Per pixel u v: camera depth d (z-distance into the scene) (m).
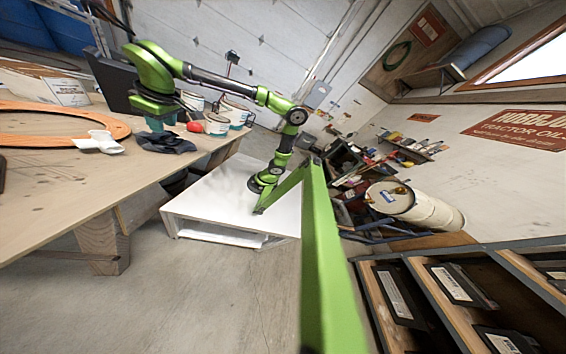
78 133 0.324
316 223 0.113
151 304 0.496
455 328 0.530
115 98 0.413
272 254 0.842
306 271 0.089
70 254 0.377
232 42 2.069
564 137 0.791
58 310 0.413
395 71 2.240
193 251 0.678
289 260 0.859
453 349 0.700
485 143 1.076
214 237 0.672
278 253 0.864
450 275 0.661
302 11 1.788
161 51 0.202
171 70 0.222
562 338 0.532
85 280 0.475
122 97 0.418
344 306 0.070
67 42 1.763
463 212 0.958
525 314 0.609
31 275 0.439
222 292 0.604
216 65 2.307
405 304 0.741
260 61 2.224
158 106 0.261
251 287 0.664
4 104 0.287
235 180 0.616
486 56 1.501
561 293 0.437
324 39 1.976
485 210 0.881
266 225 0.494
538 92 0.970
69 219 0.203
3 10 1.304
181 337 0.468
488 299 0.570
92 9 0.950
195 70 0.228
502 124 1.054
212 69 2.355
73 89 0.367
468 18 1.761
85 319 0.420
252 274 0.710
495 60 1.392
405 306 0.737
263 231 0.476
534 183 0.788
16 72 0.297
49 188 0.221
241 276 0.682
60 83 0.341
